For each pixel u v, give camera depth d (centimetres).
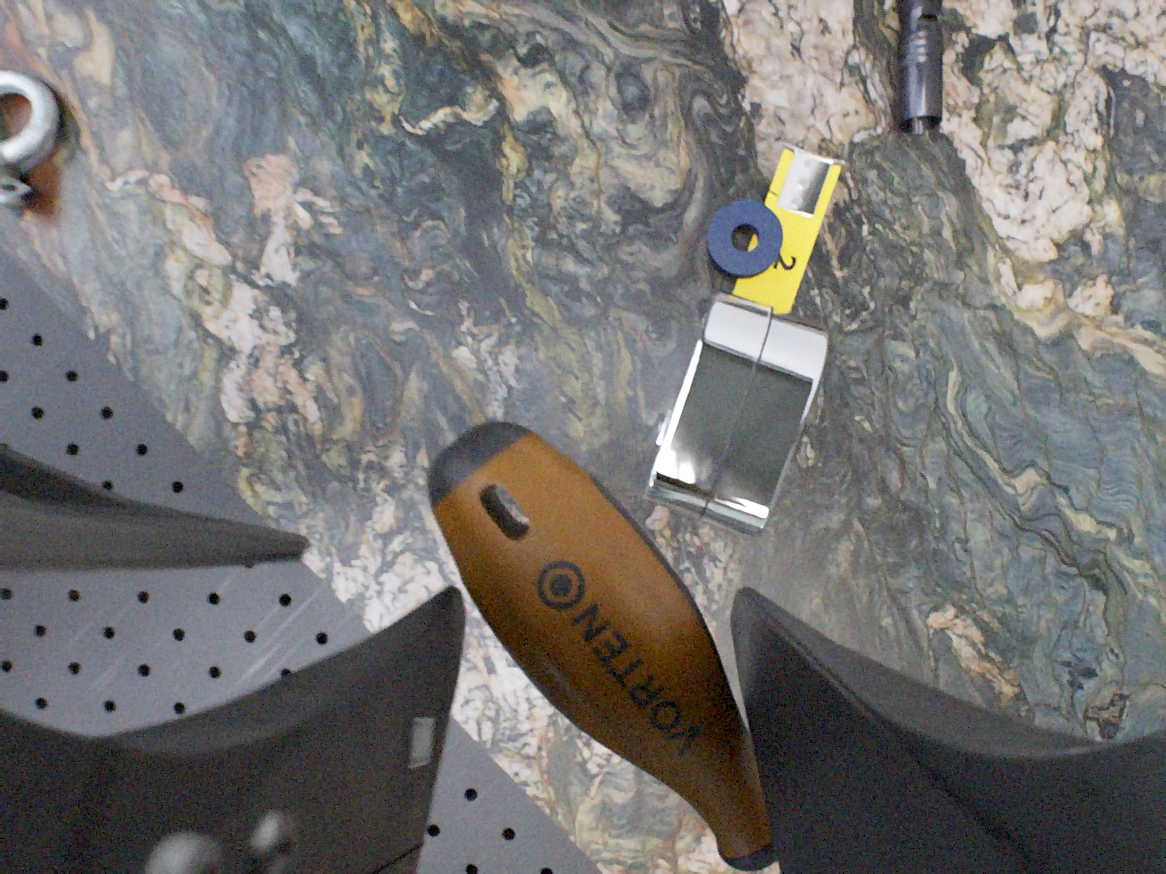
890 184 32.6
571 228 33.7
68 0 35.5
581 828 33.8
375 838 9.6
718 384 24.9
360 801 9.0
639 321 33.5
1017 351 32.2
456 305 34.1
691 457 25.0
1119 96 31.8
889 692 8.5
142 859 5.0
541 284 33.8
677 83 33.3
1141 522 31.9
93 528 8.9
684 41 33.2
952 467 32.5
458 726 34.3
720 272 33.2
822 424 32.9
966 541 32.4
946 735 6.8
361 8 34.4
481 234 34.0
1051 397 32.1
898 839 7.2
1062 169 32.0
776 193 31.8
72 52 35.5
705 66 33.2
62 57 35.5
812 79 32.8
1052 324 32.1
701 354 24.9
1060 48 32.0
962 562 32.4
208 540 10.2
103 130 35.4
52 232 35.6
